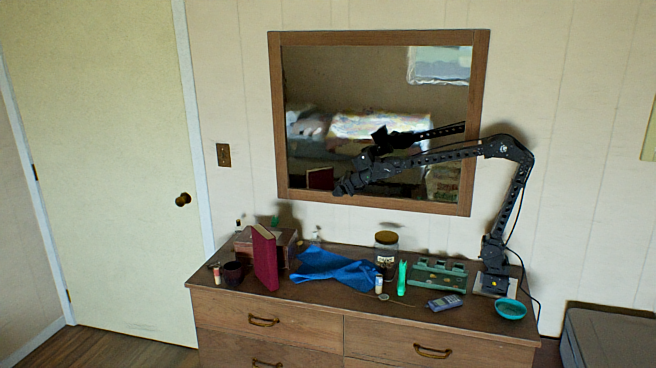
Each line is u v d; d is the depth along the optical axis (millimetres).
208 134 2048
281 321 1710
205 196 2162
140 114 2118
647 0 1417
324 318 1645
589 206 1686
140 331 2665
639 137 1558
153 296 2528
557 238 1762
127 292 2577
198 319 1833
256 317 1739
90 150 2282
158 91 2045
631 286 1747
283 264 1835
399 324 1560
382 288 1706
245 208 2135
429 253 1943
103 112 2175
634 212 1648
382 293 1659
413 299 1638
